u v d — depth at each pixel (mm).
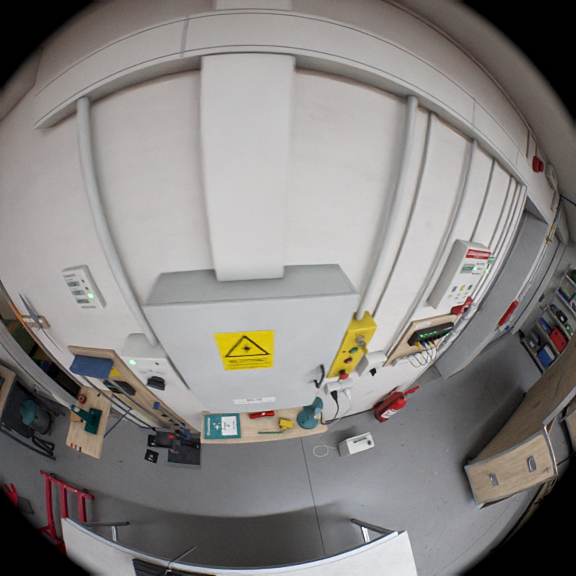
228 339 410
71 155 206
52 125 133
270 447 1334
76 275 349
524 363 1533
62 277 340
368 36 124
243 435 898
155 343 504
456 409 1391
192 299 354
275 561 492
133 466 976
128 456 1035
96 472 773
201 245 402
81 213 291
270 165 278
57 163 200
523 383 1271
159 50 115
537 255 649
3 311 1342
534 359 1498
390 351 773
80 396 692
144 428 1299
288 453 1294
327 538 655
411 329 712
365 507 840
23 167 148
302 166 331
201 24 99
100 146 224
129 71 124
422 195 369
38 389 857
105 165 252
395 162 332
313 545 612
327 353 500
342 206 390
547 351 1184
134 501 709
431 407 1490
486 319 1237
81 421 582
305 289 390
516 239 842
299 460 1243
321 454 1278
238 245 358
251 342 425
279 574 224
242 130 238
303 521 803
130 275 414
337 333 451
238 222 331
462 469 828
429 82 167
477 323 1349
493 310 1157
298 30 127
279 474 1144
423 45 127
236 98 204
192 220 366
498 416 1104
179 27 93
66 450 776
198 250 408
